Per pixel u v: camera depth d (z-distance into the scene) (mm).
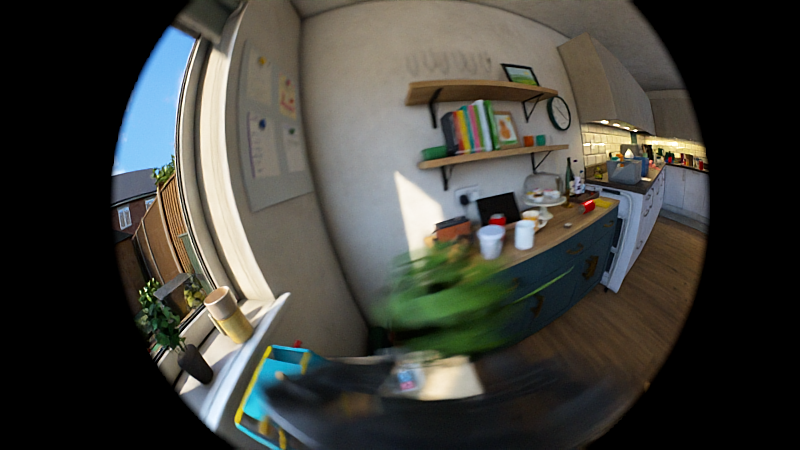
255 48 290
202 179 264
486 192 949
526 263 584
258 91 371
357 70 736
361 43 698
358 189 867
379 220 911
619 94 527
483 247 629
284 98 550
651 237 749
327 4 538
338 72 725
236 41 193
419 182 895
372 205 892
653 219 679
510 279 589
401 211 915
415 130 840
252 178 370
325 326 564
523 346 764
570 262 641
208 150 253
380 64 743
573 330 666
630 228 597
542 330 811
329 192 852
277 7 307
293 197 597
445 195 925
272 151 479
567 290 707
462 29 725
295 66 630
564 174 1003
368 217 902
